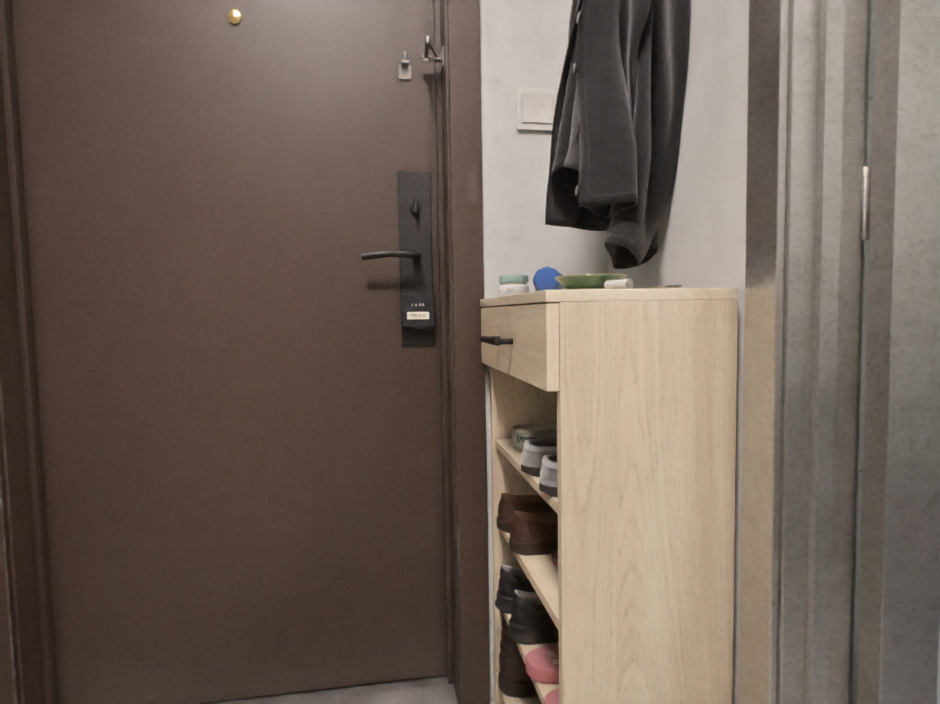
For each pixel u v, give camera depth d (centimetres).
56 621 125.8
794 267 73.3
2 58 115.0
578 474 79.2
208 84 123.9
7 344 114.5
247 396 129.2
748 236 79.0
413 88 130.7
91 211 121.9
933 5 69.2
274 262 128.3
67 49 119.3
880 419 72.9
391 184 131.3
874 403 73.7
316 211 129.1
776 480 75.5
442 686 137.0
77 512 125.1
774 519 75.8
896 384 71.7
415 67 130.5
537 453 95.7
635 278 116.3
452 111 121.4
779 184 73.0
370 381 133.3
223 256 126.6
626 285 80.7
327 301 130.7
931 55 69.6
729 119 84.6
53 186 120.4
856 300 75.0
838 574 77.2
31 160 119.5
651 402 80.2
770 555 76.4
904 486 72.8
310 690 135.6
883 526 72.9
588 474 79.4
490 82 123.5
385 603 137.1
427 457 136.5
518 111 124.1
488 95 123.6
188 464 128.1
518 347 92.6
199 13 122.8
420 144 131.7
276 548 132.3
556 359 77.8
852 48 72.7
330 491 133.4
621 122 92.8
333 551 134.4
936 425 73.0
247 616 132.2
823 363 73.5
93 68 120.2
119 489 126.2
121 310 124.0
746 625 81.8
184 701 131.2
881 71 71.4
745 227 81.6
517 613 108.7
